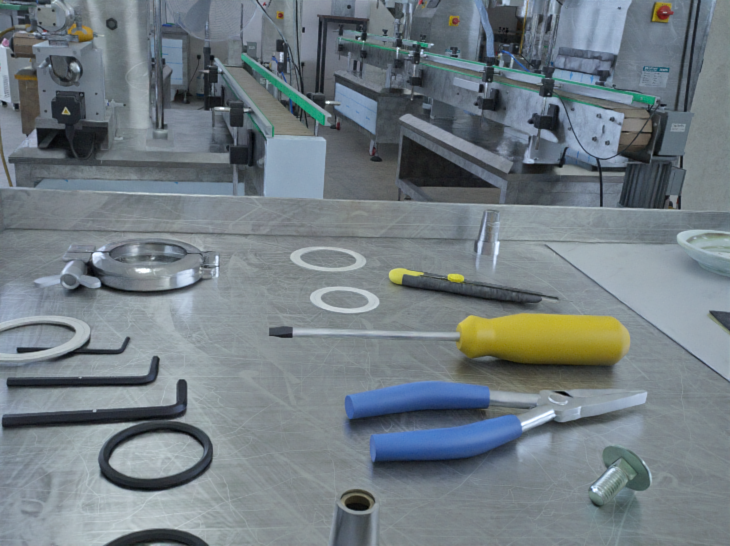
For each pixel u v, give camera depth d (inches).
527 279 23.13
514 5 122.80
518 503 12.17
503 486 12.59
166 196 24.38
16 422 13.11
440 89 138.35
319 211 25.52
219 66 123.12
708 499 12.74
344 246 24.92
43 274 20.29
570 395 15.07
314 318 18.84
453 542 11.13
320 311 19.31
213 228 25.05
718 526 12.06
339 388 15.41
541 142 104.58
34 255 21.68
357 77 224.51
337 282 21.51
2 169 159.80
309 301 19.92
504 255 25.38
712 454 14.14
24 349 15.86
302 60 316.41
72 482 11.80
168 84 206.83
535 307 20.84
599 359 17.07
